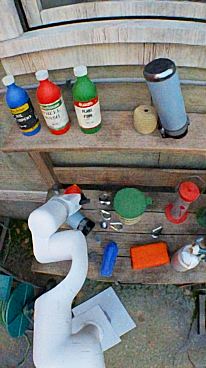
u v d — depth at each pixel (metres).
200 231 0.908
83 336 0.353
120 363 1.246
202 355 1.187
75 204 0.632
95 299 1.522
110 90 0.669
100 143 0.619
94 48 0.513
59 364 0.300
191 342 1.257
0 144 0.982
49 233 0.466
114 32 0.438
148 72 0.415
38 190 1.398
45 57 0.546
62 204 0.556
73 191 0.733
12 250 1.823
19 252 1.806
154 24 0.422
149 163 1.003
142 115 0.564
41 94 0.523
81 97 0.517
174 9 0.438
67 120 0.635
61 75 0.626
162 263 0.820
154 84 0.424
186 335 1.292
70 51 0.526
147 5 0.442
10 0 0.400
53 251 0.467
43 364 0.301
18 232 1.912
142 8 0.452
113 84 0.638
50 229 0.463
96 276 0.863
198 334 1.280
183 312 1.391
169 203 1.003
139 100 0.688
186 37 0.420
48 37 0.459
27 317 1.167
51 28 0.482
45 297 0.387
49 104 0.545
